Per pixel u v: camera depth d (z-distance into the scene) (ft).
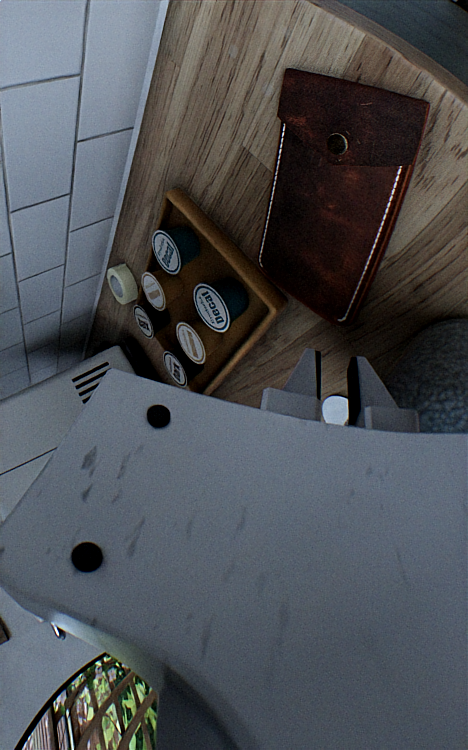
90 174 1.329
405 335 0.581
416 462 0.181
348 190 0.630
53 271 1.701
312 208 0.714
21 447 1.412
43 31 0.854
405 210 0.547
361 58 0.552
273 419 0.260
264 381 1.003
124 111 1.185
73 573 0.171
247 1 0.728
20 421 1.490
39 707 1.953
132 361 1.745
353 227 0.637
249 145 0.846
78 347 2.742
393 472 0.183
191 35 0.912
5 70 0.879
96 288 2.088
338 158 0.621
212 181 1.001
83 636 0.176
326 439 0.231
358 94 0.558
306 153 0.695
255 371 1.031
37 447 1.418
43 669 2.086
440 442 0.186
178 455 0.246
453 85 0.449
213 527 0.190
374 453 0.206
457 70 0.533
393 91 0.517
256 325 0.907
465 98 0.424
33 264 1.571
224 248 0.964
